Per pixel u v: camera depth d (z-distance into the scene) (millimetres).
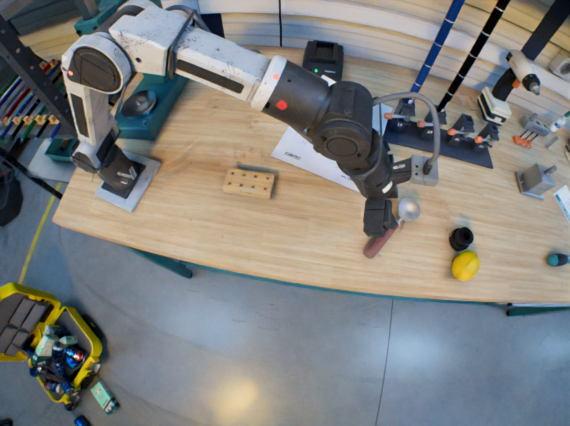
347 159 265
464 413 972
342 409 1035
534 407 921
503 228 476
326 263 450
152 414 991
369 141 232
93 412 954
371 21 629
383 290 429
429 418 982
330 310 1250
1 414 840
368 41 730
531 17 454
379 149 269
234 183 496
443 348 1141
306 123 232
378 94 635
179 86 614
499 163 554
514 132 610
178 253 455
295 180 519
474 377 1054
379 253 457
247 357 1149
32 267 1282
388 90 645
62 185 1553
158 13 179
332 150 255
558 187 530
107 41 160
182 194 505
